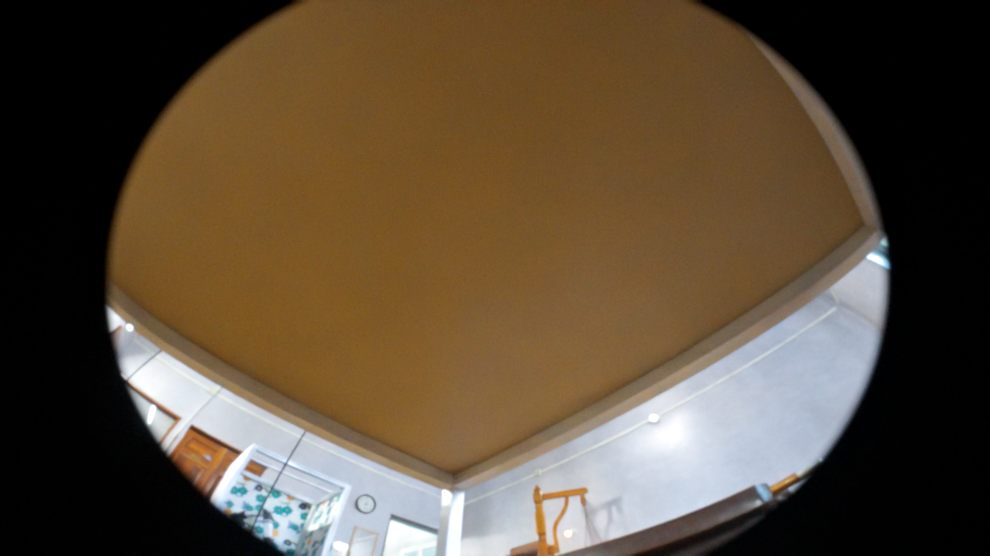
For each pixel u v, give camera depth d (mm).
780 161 489
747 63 417
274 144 475
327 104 450
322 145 478
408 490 4121
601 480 3369
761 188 512
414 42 413
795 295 572
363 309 620
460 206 527
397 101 451
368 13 391
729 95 443
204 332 648
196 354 650
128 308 589
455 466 870
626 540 1252
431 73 434
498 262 575
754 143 477
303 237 550
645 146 483
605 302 616
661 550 1172
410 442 816
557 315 630
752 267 583
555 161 495
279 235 547
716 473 2616
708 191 516
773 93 437
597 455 3665
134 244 547
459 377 705
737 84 434
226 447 2701
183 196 508
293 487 3181
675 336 657
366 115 460
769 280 597
